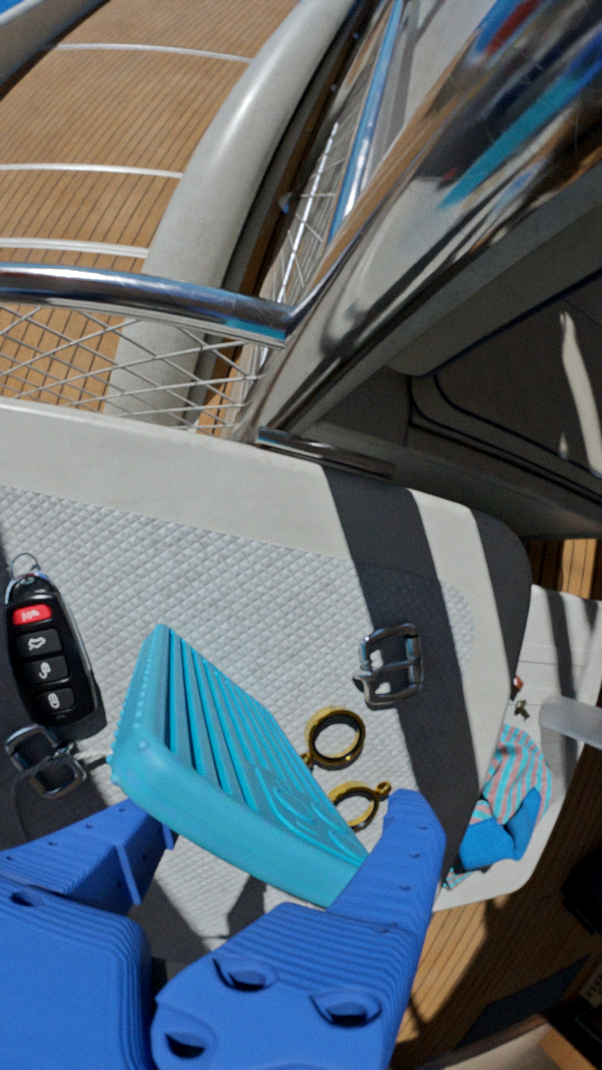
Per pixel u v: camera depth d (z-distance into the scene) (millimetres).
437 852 66
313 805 101
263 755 120
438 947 968
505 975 1070
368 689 220
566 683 593
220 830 69
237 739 115
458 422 456
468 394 426
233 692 180
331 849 79
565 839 1086
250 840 70
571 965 1199
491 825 483
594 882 968
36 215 1124
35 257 925
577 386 465
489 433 461
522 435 449
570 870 1111
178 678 126
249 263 835
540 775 543
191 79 1483
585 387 469
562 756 597
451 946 981
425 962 961
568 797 1074
